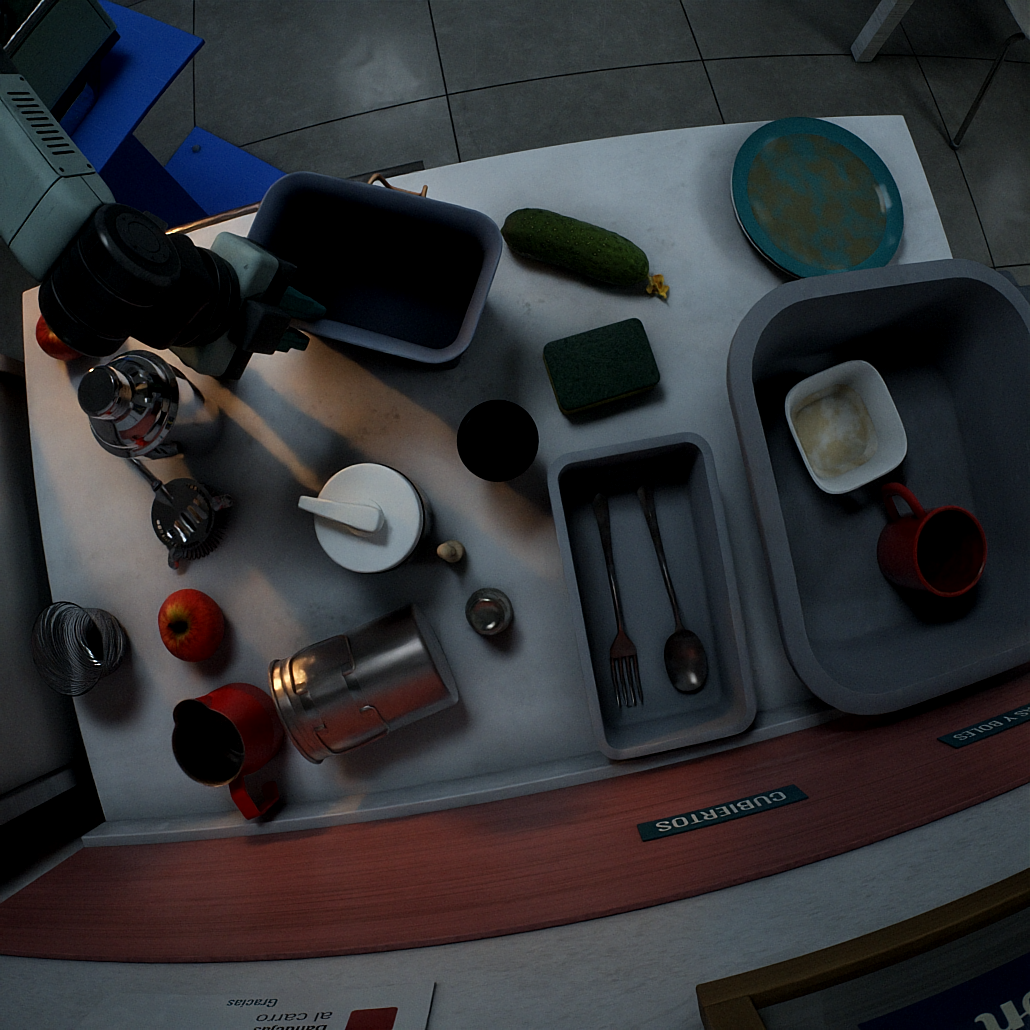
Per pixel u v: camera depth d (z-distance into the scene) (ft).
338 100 5.617
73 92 2.905
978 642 2.215
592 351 2.488
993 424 2.404
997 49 5.778
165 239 1.523
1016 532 2.386
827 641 2.554
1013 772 1.532
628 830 1.874
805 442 2.561
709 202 2.623
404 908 1.622
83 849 2.268
